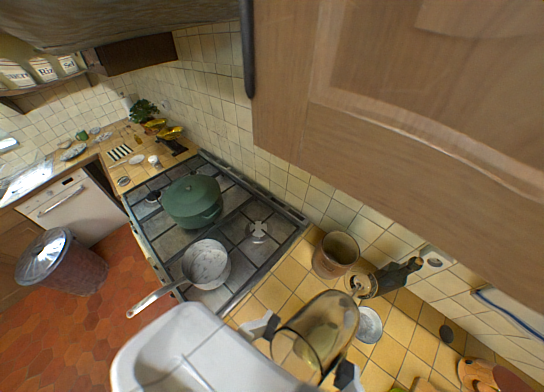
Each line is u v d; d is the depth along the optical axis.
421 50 0.057
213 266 0.617
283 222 0.798
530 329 0.266
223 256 0.644
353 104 0.092
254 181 0.921
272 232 0.763
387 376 0.399
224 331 0.109
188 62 0.708
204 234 0.714
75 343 1.016
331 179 0.133
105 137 1.348
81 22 0.121
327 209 0.643
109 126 1.525
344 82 0.093
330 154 0.120
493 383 0.297
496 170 0.058
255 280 0.618
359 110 0.091
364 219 0.542
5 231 0.890
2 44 0.806
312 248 0.681
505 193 0.058
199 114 0.921
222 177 1.011
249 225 0.764
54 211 1.128
